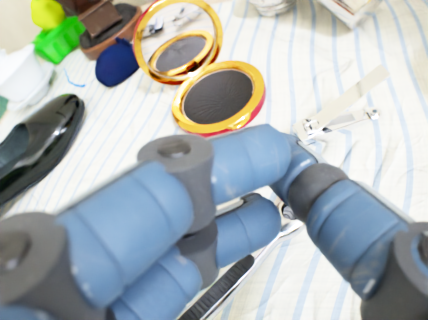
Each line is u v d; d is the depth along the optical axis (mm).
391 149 133
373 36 182
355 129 148
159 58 200
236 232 65
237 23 256
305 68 188
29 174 221
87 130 250
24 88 312
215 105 189
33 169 222
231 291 104
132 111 237
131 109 239
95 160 219
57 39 373
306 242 126
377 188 126
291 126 166
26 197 234
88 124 255
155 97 235
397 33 175
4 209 240
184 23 189
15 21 480
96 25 290
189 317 97
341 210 51
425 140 127
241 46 231
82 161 226
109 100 264
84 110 254
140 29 173
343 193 53
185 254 56
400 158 128
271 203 73
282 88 186
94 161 219
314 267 118
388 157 131
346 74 172
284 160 59
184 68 216
